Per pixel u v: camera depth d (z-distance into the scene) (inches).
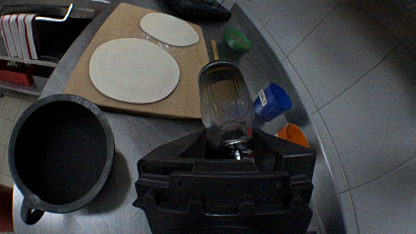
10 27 6.71
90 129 6.49
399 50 7.48
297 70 19.44
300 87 18.77
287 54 21.23
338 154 13.06
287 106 16.14
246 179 2.20
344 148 12.60
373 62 10.38
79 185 5.14
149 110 9.45
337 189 11.82
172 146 3.62
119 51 10.21
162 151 3.26
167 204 2.30
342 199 11.25
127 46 10.92
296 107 18.15
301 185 2.18
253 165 2.65
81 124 6.29
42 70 24.29
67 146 5.75
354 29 12.07
